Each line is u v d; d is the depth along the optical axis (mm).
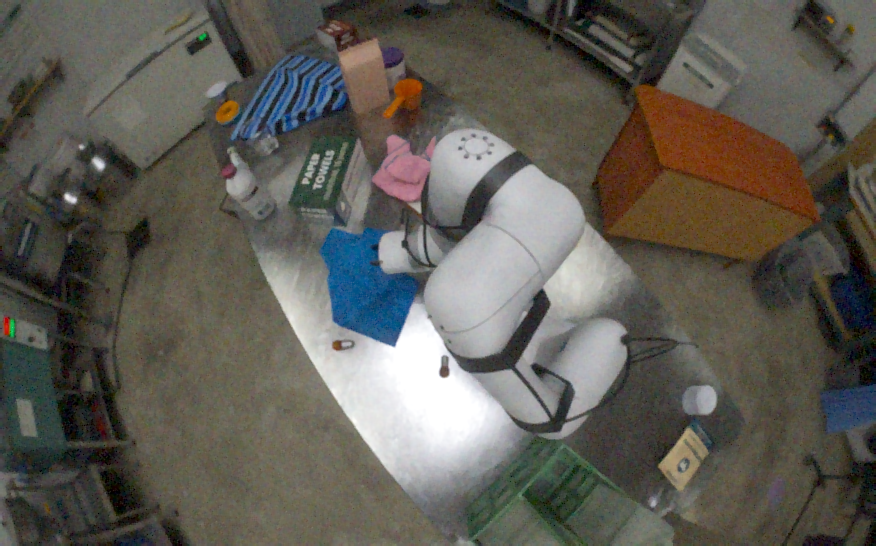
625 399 567
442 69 2265
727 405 539
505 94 2147
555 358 360
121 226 1773
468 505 497
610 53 2079
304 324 633
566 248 257
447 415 567
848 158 1017
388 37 2483
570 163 1903
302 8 1906
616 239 1699
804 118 1247
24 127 971
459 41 2438
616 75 2315
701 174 943
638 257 1656
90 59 1236
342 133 834
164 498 1074
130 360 1387
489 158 262
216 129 872
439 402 577
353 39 993
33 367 674
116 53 1415
